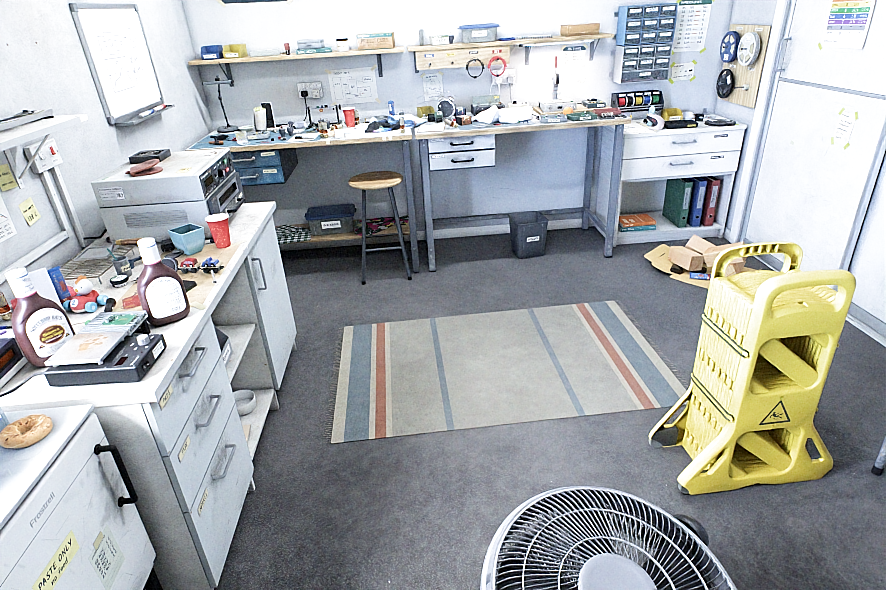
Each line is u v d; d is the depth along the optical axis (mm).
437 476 2032
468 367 2622
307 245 4055
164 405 1352
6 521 968
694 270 3310
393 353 2764
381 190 3920
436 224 4065
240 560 1768
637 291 3204
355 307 3224
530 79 3653
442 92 3645
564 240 3938
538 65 3618
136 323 1438
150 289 1472
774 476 1892
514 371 2572
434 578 1673
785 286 1544
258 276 2227
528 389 2448
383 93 3628
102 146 2320
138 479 1380
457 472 2043
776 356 1667
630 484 1950
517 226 3580
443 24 3469
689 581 1238
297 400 2478
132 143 2571
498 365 2622
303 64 3516
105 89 2361
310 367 2703
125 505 1331
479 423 2268
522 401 2377
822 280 1549
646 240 3817
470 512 1880
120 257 1840
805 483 1916
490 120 3339
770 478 1894
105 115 2365
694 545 1304
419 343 2833
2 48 1799
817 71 2901
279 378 2415
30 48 1932
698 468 1838
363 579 1684
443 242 4033
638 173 3545
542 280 3398
